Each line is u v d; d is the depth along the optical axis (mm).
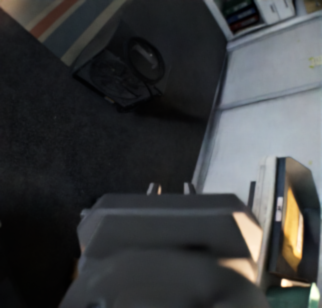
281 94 1434
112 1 1117
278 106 1435
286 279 429
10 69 722
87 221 132
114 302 52
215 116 1789
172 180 1330
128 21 1200
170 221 121
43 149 796
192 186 199
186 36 1646
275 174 459
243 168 1342
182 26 1623
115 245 101
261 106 1537
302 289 323
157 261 65
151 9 1368
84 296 58
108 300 53
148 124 1232
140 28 1269
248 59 1903
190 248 96
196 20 1807
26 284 674
